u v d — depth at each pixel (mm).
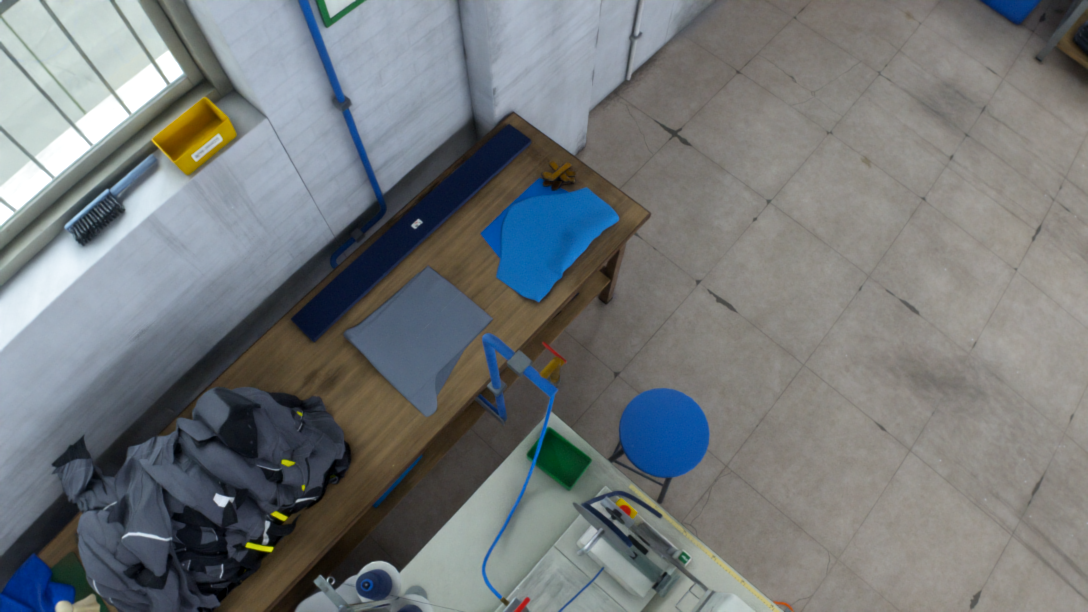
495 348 1293
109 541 1389
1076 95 3304
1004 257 2902
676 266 2859
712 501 2491
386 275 2058
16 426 1540
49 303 1410
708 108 3183
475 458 2545
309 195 1939
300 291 2237
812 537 2439
